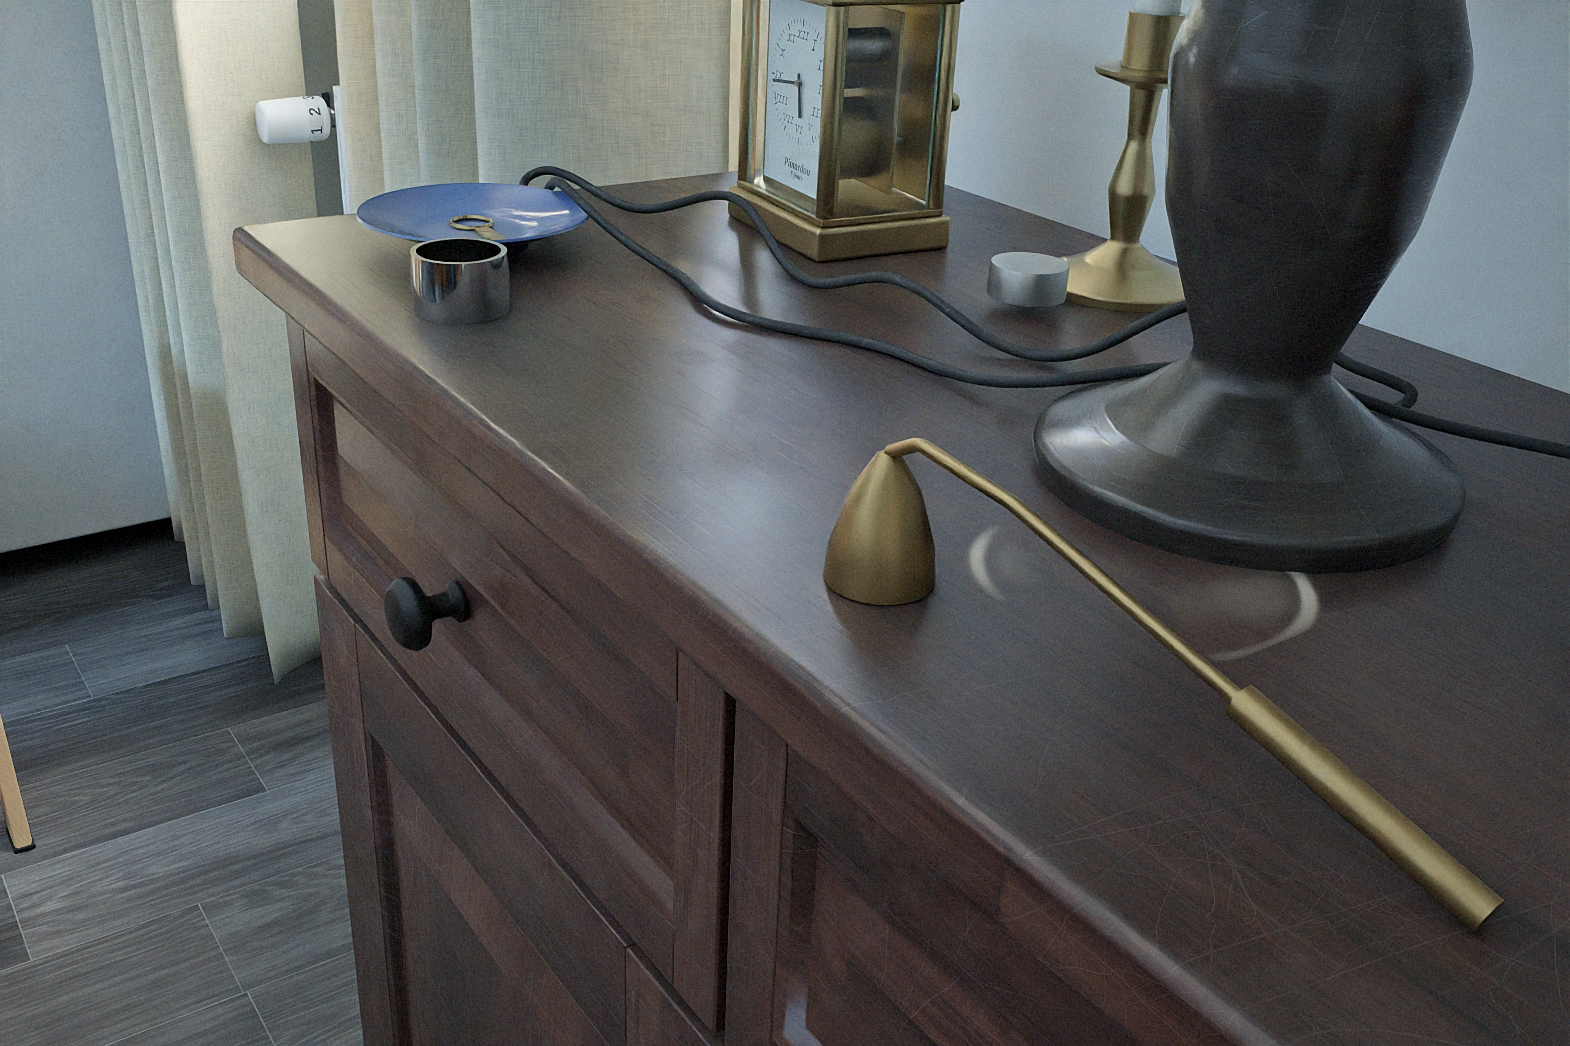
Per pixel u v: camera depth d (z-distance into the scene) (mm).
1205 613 457
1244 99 459
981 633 440
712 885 533
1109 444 525
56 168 1961
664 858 578
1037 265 714
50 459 2098
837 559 455
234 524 1905
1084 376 599
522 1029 751
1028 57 908
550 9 934
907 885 428
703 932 548
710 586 459
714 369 631
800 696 415
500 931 758
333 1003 1428
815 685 412
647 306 704
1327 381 519
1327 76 445
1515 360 695
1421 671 432
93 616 2054
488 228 779
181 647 1992
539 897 685
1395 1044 299
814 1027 510
